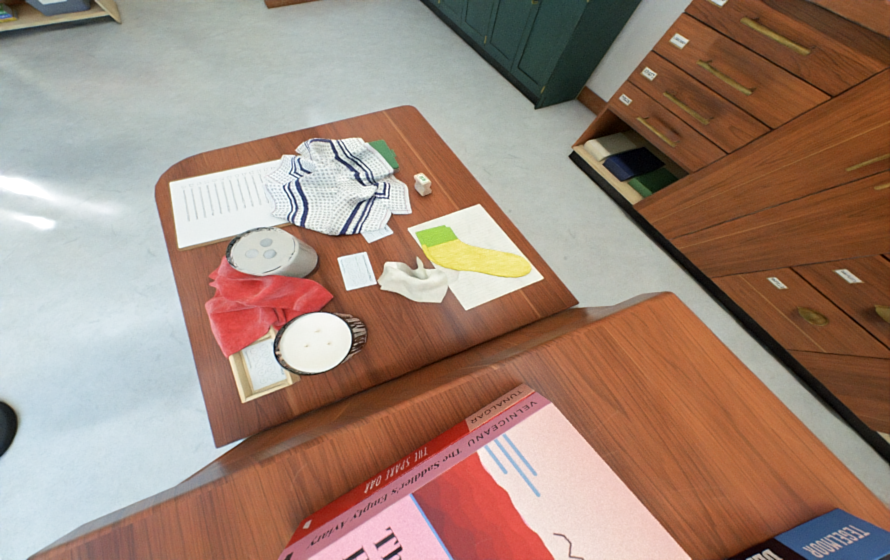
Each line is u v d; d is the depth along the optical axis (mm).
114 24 1925
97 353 1040
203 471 253
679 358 223
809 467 195
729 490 188
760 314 1008
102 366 1022
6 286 1140
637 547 140
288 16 2008
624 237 1293
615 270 1222
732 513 183
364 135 530
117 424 948
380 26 1977
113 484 880
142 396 984
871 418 880
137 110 1579
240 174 480
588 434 200
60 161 1416
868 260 709
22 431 934
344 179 441
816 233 767
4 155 1425
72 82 1667
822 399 1022
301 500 182
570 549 139
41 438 927
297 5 2072
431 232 439
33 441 923
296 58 1806
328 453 193
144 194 1341
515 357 223
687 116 886
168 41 1856
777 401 212
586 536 141
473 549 138
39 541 822
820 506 186
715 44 746
